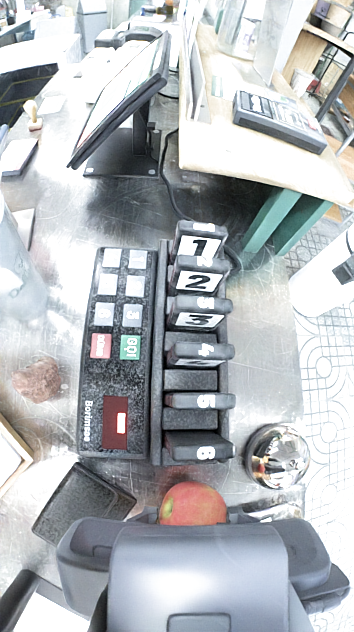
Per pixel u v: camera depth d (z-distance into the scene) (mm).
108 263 275
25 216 297
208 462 221
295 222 300
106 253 278
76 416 253
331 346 1411
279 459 235
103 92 305
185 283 235
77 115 387
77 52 765
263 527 75
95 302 263
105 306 261
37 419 242
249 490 263
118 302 268
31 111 315
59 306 281
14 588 145
